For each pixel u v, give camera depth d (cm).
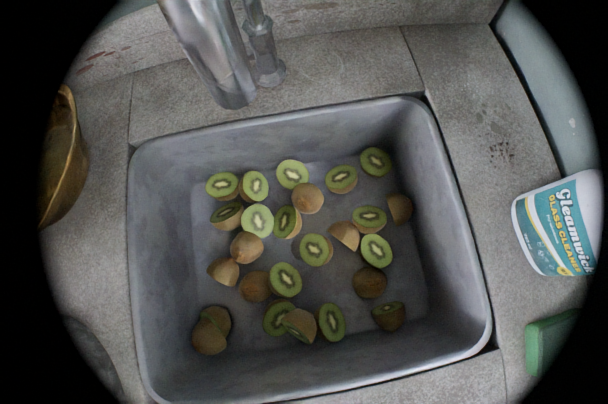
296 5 30.1
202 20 5.8
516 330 25.7
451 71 34.0
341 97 32.7
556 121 31.1
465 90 33.2
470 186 29.8
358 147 44.7
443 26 36.2
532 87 33.9
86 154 29.2
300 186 42.1
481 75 33.9
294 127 34.2
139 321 26.0
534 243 25.4
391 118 36.6
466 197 29.5
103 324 25.6
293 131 35.2
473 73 34.0
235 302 41.2
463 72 34.0
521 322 25.9
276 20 31.7
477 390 24.1
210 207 45.2
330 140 40.0
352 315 40.8
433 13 34.1
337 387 24.4
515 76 34.1
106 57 29.7
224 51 7.0
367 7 32.0
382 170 42.9
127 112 32.4
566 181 20.9
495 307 26.4
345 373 26.2
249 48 28.1
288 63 34.1
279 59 33.0
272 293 41.6
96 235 28.2
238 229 44.2
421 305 41.1
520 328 25.7
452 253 31.7
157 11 26.1
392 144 44.0
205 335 34.5
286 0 29.1
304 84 33.2
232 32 6.7
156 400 23.8
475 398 23.9
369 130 39.1
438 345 28.1
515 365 24.7
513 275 27.2
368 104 32.5
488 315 26.1
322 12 31.8
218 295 41.5
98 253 27.7
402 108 34.2
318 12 31.7
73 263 27.3
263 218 41.2
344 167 43.9
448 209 31.0
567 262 21.6
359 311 41.0
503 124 32.0
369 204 45.3
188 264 40.2
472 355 25.6
